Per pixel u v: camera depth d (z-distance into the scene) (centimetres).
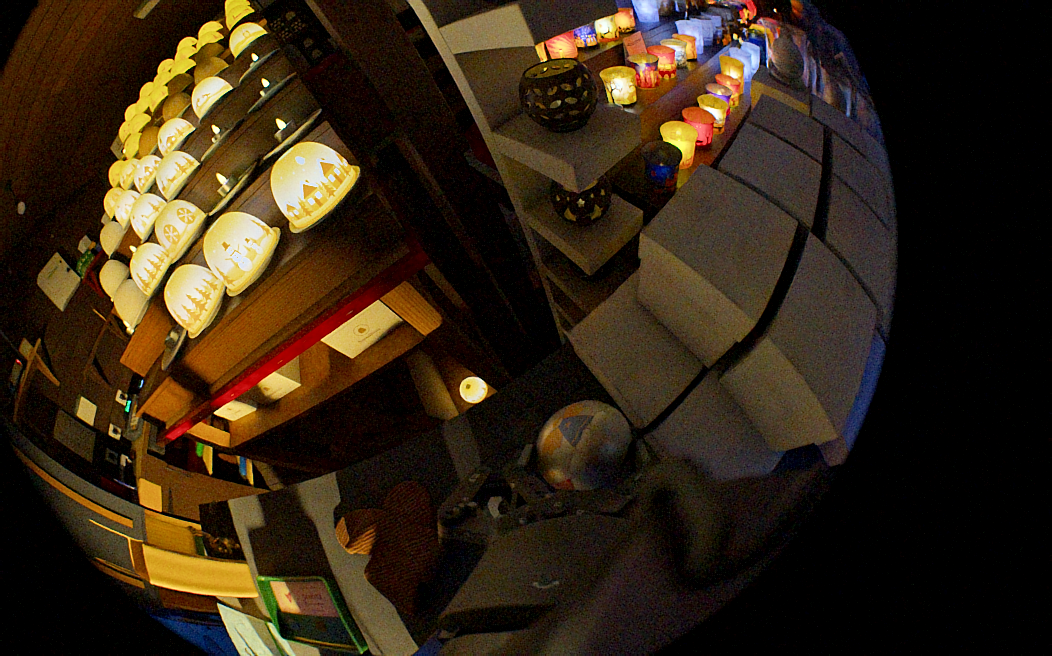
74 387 52.8
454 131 52.6
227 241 27.7
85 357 72.7
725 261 12.2
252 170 36.4
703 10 36.8
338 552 21.9
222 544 21.9
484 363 58.8
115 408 77.3
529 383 29.8
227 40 56.1
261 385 48.4
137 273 32.4
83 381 61.4
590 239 34.9
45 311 49.7
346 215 29.9
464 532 8.8
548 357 30.7
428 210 229.6
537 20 15.2
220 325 30.7
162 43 94.5
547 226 40.2
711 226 14.0
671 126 32.2
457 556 18.3
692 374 16.2
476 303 150.1
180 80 49.7
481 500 12.6
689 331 16.7
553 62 26.1
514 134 32.0
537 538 5.4
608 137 23.6
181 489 66.2
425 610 13.0
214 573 13.2
